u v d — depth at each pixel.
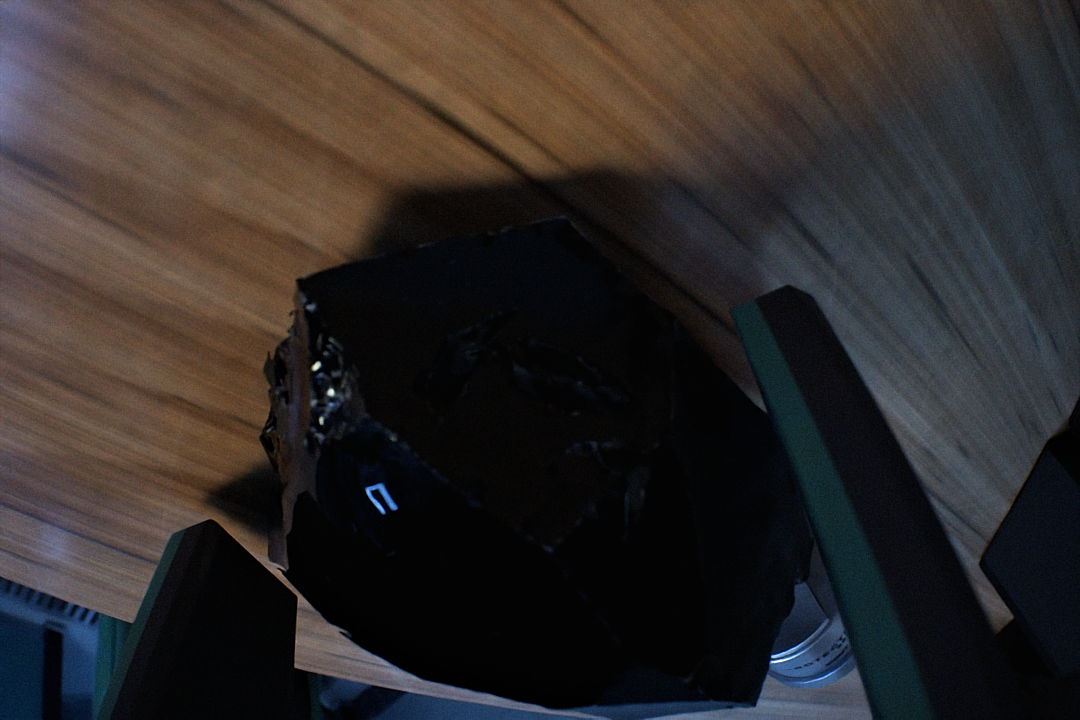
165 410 0.095
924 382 0.143
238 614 0.095
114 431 0.094
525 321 0.081
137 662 0.079
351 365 0.075
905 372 0.138
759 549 0.086
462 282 0.082
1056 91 0.107
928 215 0.115
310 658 0.138
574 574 0.071
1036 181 0.118
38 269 0.078
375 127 0.082
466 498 0.072
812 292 0.117
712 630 0.076
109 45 0.066
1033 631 0.189
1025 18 0.096
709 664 0.075
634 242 0.102
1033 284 0.136
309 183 0.083
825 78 0.094
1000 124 0.108
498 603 0.074
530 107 0.086
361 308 0.077
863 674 0.054
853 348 0.129
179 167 0.077
